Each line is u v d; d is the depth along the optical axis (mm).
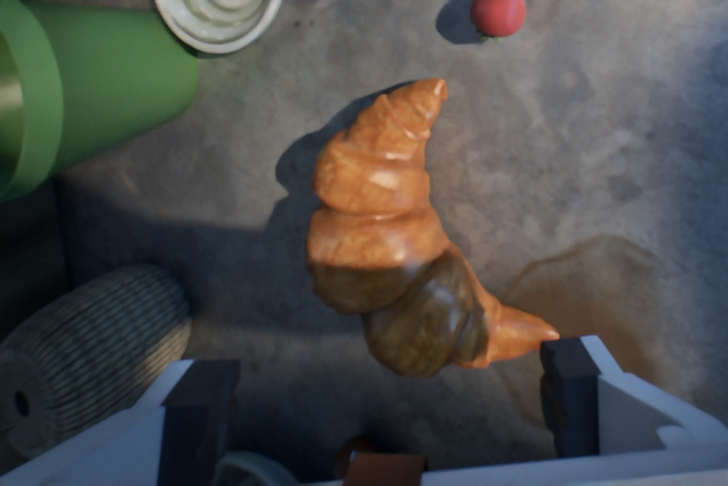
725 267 182
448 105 221
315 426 257
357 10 236
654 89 189
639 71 190
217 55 271
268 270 264
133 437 81
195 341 287
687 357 188
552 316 206
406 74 228
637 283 194
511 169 211
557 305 205
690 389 188
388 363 185
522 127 208
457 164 220
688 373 188
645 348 193
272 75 257
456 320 185
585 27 197
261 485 261
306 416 259
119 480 79
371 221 188
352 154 192
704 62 182
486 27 190
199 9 258
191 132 281
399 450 238
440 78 222
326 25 243
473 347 188
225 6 255
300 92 251
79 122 210
